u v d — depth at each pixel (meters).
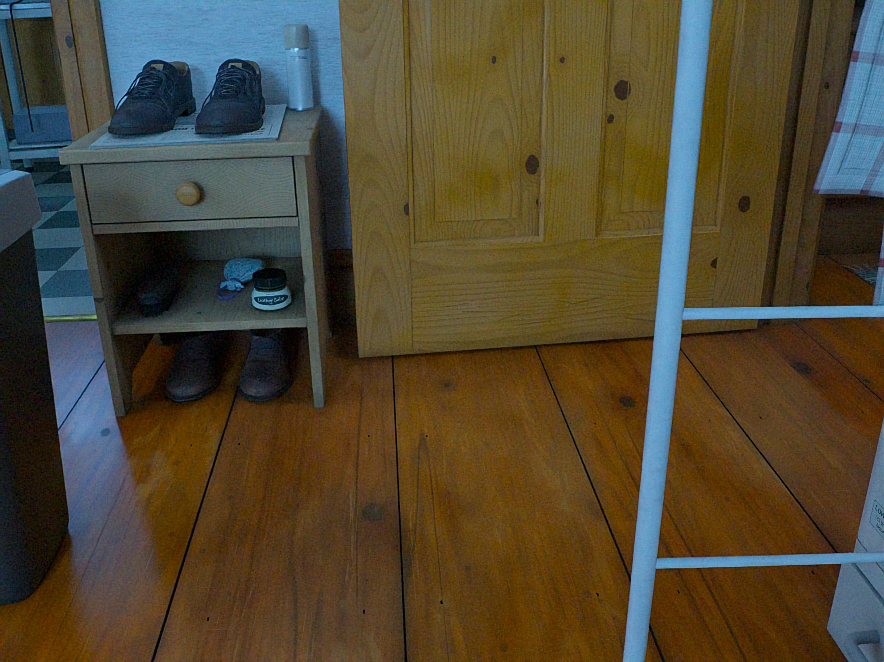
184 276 1.633
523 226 1.609
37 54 3.478
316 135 1.431
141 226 1.346
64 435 1.414
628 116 1.549
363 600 1.040
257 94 1.452
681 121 0.376
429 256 1.598
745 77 1.548
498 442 1.378
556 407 1.482
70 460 1.342
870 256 2.200
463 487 1.263
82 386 1.579
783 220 1.705
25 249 0.992
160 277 1.501
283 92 1.640
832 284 2.014
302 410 1.485
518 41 1.470
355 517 1.197
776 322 1.790
